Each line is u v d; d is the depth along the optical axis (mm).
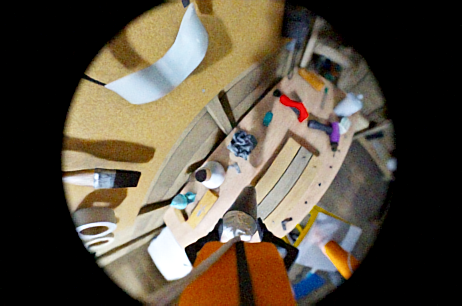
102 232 88
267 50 179
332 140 274
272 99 427
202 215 404
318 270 578
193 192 475
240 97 382
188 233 443
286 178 320
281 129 391
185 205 376
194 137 359
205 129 377
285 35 136
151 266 587
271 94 434
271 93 435
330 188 850
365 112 543
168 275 481
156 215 534
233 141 436
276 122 403
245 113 534
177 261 481
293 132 370
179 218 436
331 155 293
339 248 151
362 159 680
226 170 440
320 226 250
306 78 360
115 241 254
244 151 425
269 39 145
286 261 54
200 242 94
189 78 134
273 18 88
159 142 185
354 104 180
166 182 402
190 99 172
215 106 266
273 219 305
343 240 182
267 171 348
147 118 127
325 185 285
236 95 352
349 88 571
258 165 399
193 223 411
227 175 434
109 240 120
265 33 124
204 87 173
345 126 246
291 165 322
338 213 726
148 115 125
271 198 325
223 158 455
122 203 170
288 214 319
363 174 645
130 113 96
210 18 60
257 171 396
